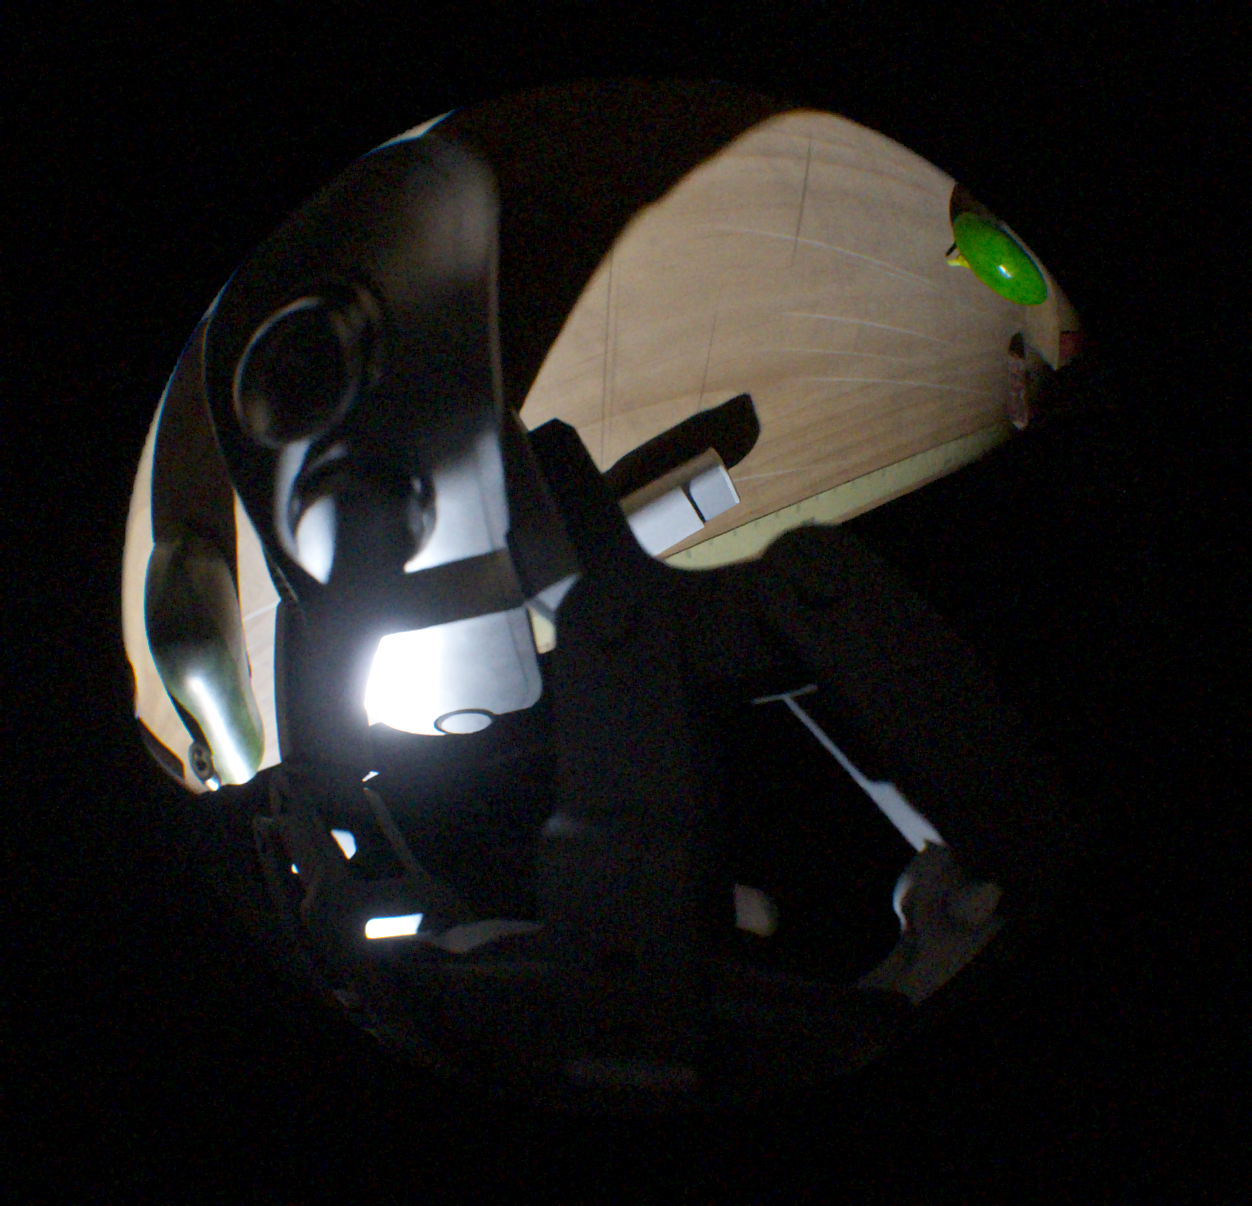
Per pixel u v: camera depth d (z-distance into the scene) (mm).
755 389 119
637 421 117
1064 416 184
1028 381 136
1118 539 1710
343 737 63
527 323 83
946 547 2778
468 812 3032
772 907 481
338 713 65
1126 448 870
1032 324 93
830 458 156
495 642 60
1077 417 1620
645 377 106
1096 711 2372
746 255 80
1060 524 2521
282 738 50
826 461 156
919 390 135
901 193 54
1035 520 3039
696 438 129
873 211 65
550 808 4328
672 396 114
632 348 98
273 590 108
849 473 167
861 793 5159
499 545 52
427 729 75
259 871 798
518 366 92
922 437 161
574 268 74
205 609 62
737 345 105
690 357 105
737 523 171
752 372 114
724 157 52
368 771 65
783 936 4366
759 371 114
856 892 4420
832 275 88
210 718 71
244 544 88
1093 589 2411
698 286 86
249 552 91
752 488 156
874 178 51
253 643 119
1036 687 3951
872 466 168
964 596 4377
